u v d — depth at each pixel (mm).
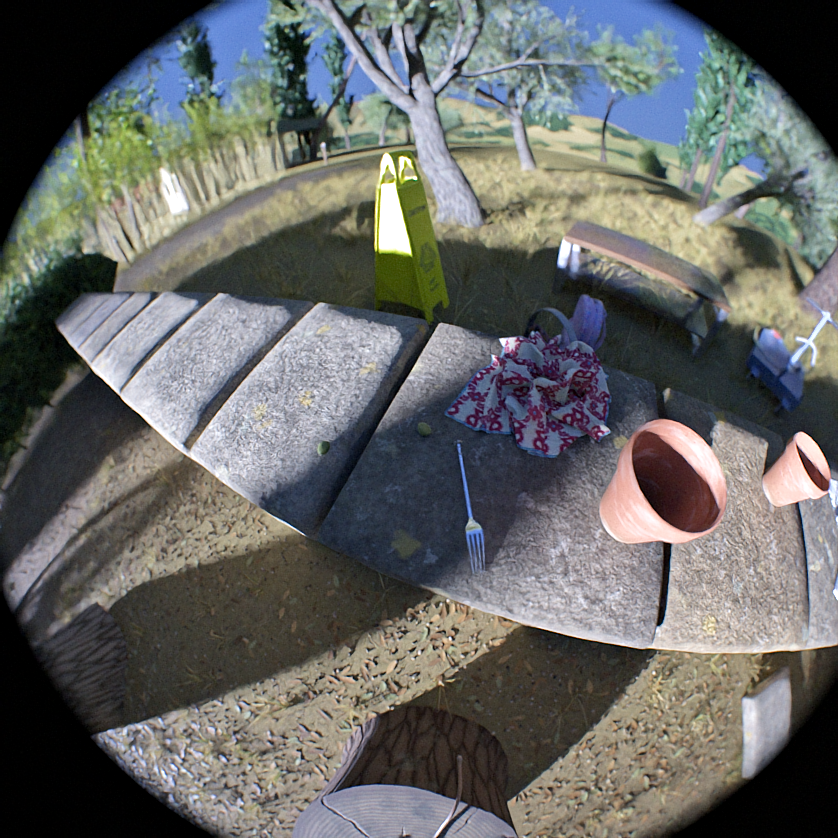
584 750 522
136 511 1000
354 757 418
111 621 609
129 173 3241
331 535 330
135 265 4141
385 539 328
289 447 403
